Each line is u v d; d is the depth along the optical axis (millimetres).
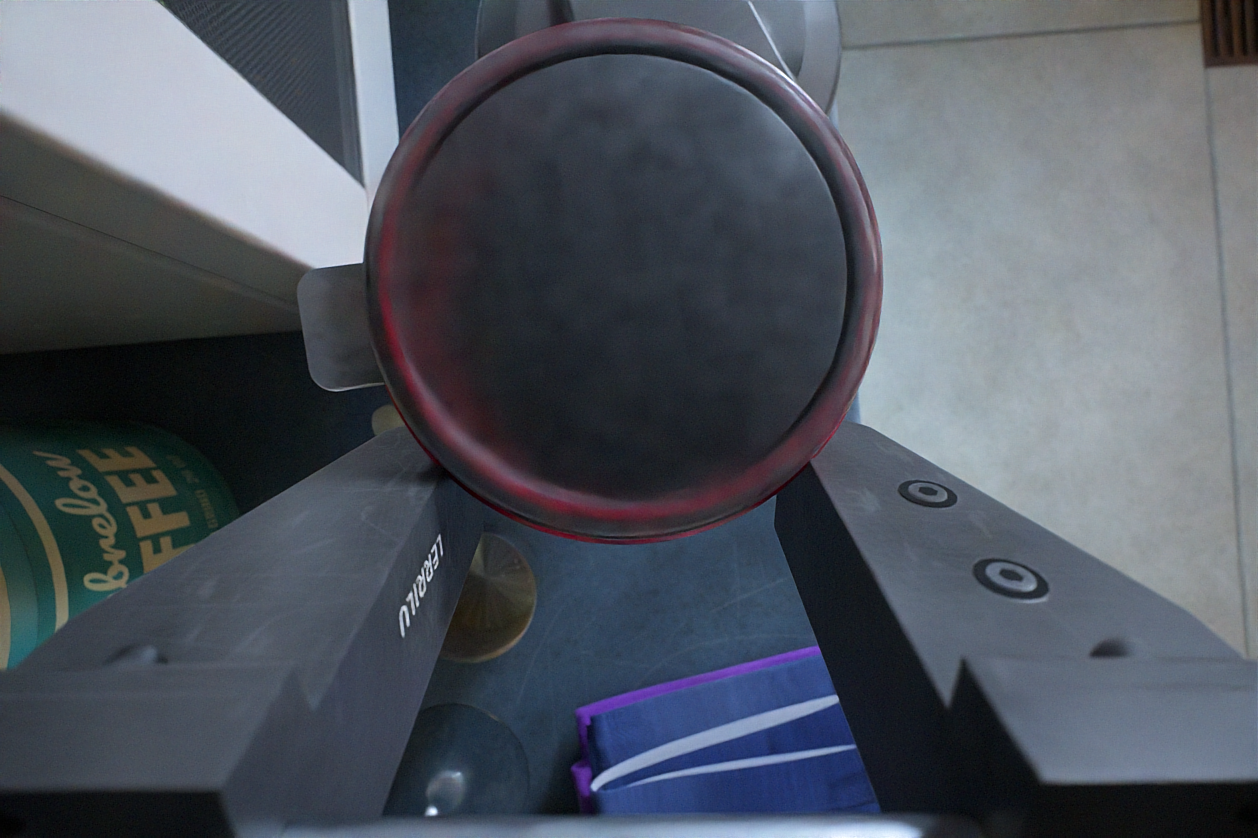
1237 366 1231
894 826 57
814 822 58
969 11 1219
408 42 319
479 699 323
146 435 299
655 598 323
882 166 1221
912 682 71
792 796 295
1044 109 1223
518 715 323
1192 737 52
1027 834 51
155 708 55
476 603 321
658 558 323
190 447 316
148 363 320
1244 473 1233
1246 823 50
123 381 320
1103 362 1229
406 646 90
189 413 320
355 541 90
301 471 321
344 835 57
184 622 75
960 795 61
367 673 76
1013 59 1221
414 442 118
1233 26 1225
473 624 321
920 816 59
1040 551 87
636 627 323
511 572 321
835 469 107
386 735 82
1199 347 1230
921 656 69
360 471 108
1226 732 52
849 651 91
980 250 1224
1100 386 1229
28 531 209
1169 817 50
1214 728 53
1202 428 1232
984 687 57
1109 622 74
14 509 208
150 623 75
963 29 1220
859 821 58
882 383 1226
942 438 1228
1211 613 1236
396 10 319
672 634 323
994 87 1221
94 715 55
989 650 70
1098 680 57
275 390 320
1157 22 1226
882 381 1225
